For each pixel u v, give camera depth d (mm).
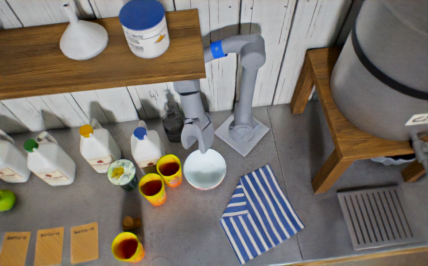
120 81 770
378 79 751
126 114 1298
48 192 1202
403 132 848
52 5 825
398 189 1144
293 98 1281
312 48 1075
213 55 881
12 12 832
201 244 1094
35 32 859
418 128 827
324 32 1017
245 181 1193
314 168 1210
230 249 1083
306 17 954
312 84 1154
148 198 1077
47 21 867
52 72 790
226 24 945
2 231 1138
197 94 1023
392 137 877
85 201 1181
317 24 984
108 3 842
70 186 1211
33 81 779
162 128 1317
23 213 1167
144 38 739
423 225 1096
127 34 748
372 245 1057
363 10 752
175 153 1260
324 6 925
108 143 1107
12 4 809
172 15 871
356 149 885
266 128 1284
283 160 1230
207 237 1104
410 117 787
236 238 1097
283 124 1305
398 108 776
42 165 1061
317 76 1009
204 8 887
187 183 1199
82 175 1230
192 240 1101
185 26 850
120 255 1029
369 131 895
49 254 1094
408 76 691
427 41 609
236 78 1191
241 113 1135
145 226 1129
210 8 889
